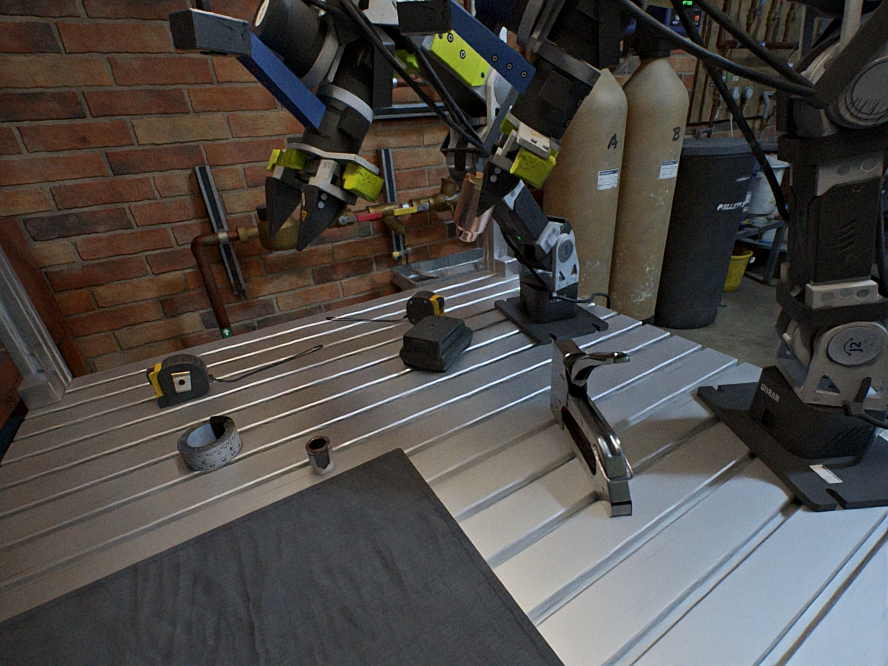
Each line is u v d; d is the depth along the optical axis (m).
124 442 0.511
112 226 1.282
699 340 2.141
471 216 0.436
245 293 1.536
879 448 0.413
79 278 1.289
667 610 0.303
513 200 0.569
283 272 1.574
